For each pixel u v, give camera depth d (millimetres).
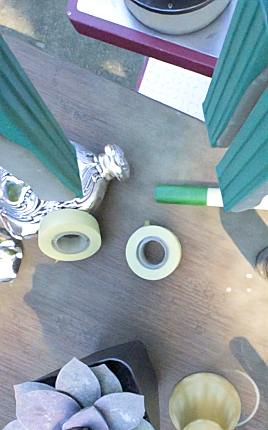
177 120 264
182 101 858
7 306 280
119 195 270
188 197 251
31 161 55
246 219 270
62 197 77
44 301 279
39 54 262
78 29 343
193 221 271
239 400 278
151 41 328
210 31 326
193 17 304
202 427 227
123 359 196
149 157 267
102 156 239
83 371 179
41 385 184
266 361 279
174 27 314
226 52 69
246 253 272
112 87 263
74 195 80
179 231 272
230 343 279
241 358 280
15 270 268
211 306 276
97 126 266
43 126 57
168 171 268
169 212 271
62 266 276
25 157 53
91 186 236
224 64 73
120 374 205
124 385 207
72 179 74
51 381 208
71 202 233
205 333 278
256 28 54
